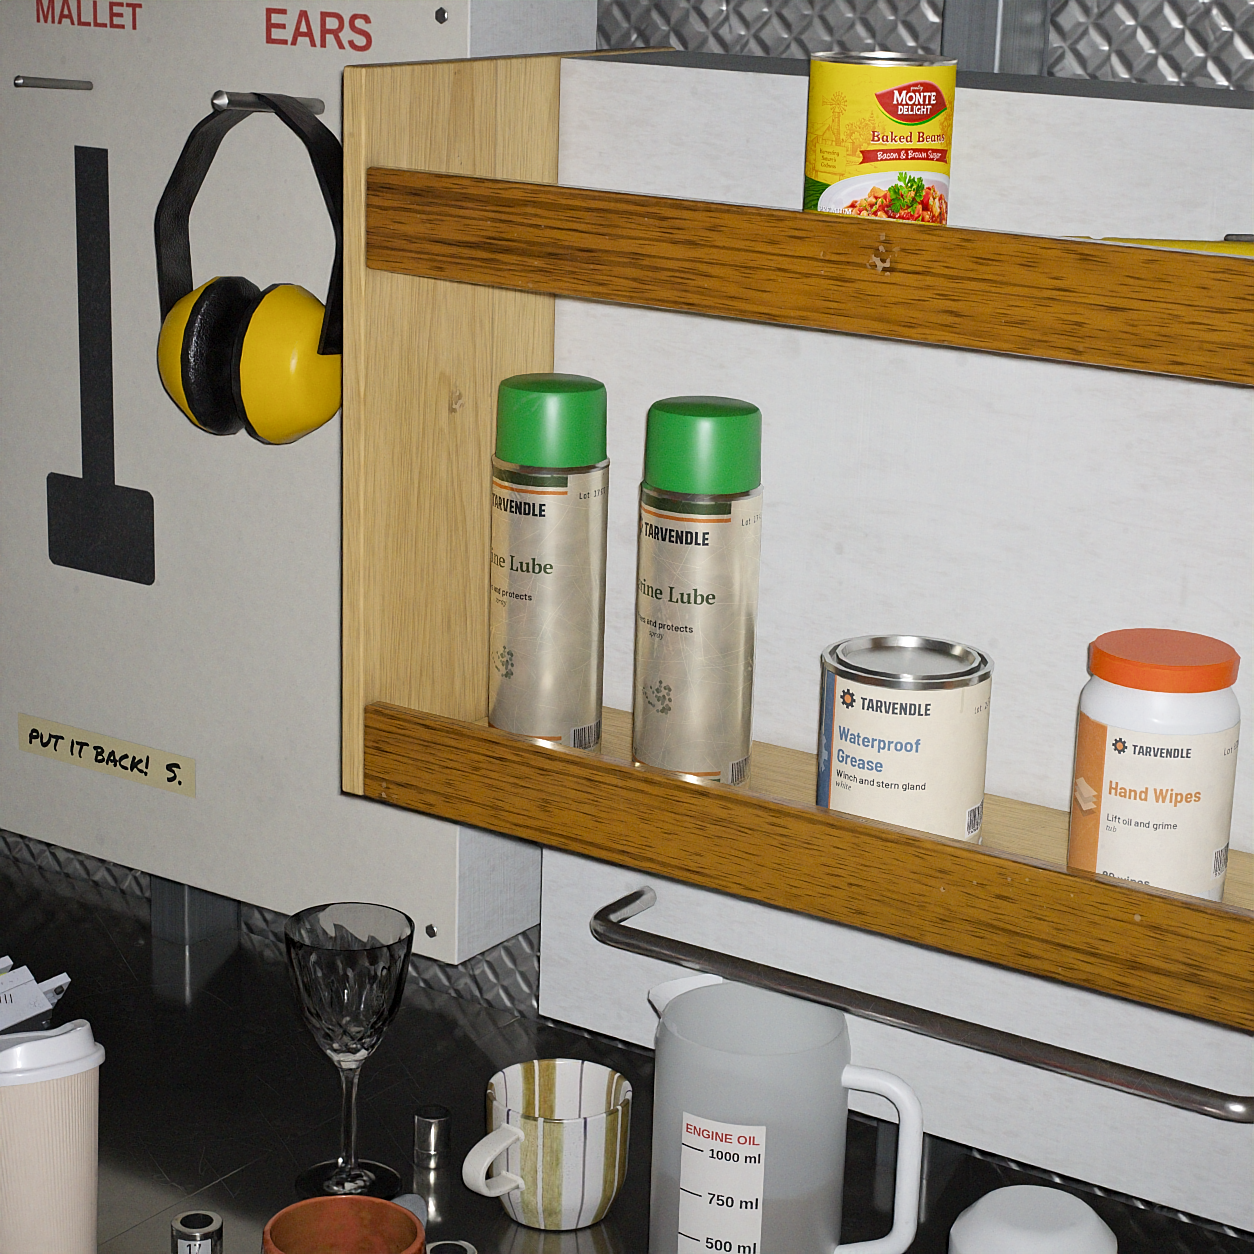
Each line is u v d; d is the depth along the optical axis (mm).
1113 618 1453
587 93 1573
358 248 1461
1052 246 1234
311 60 1672
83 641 1891
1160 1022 1487
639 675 1481
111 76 1768
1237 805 1435
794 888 1387
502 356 1582
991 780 1516
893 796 1390
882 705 1379
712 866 1414
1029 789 1503
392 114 1460
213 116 1644
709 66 1543
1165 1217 1709
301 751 1796
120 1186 1709
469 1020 1971
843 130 1385
